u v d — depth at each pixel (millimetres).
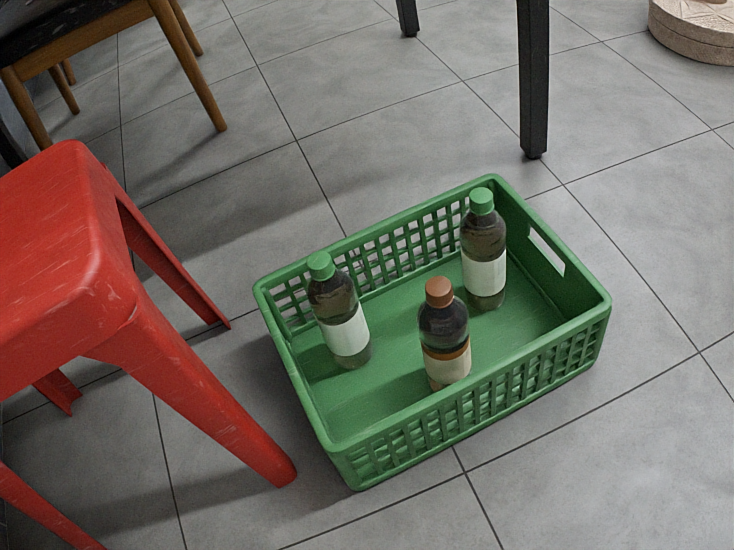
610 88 1151
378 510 756
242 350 939
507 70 1240
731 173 961
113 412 919
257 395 888
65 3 926
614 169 1013
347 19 1510
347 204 1079
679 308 831
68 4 924
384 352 879
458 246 947
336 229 1048
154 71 1568
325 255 712
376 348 885
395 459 741
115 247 511
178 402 591
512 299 888
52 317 448
